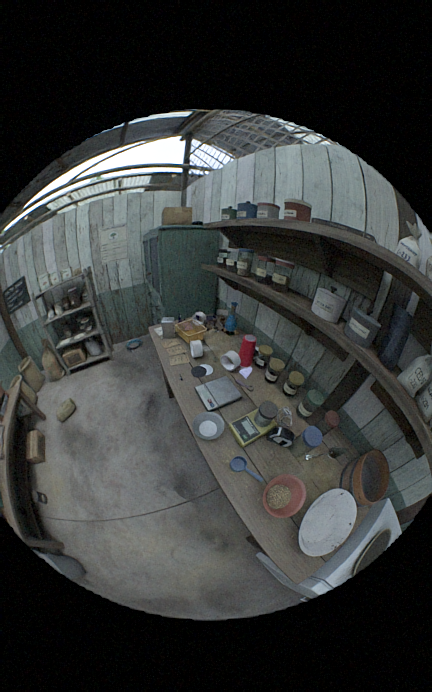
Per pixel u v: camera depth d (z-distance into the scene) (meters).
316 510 0.317
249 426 0.564
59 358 1.519
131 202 1.029
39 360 1.565
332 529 0.226
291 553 0.201
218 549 0.610
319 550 0.152
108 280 1.591
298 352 0.781
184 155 0.689
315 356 0.685
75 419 1.306
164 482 1.028
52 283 1.048
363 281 0.329
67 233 0.871
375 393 0.388
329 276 0.439
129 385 1.734
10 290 0.694
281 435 0.495
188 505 0.902
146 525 0.721
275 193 0.444
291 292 0.621
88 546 0.364
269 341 0.968
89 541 0.417
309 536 0.239
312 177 0.220
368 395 0.442
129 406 1.531
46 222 0.548
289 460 0.493
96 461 1.044
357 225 0.235
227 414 0.648
